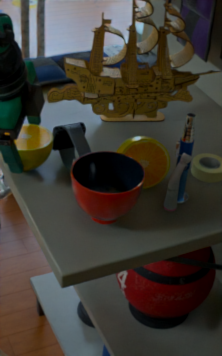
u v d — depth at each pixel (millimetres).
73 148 918
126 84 979
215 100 1117
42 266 1832
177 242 777
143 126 1020
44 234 774
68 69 957
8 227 1974
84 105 1069
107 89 980
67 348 1428
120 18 3684
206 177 888
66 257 740
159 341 1097
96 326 1129
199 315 1156
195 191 873
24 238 1934
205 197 862
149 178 855
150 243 772
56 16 3649
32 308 1687
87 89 977
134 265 761
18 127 778
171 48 1230
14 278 1781
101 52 959
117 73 985
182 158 776
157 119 1038
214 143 989
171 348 1084
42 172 889
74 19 3621
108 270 744
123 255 750
